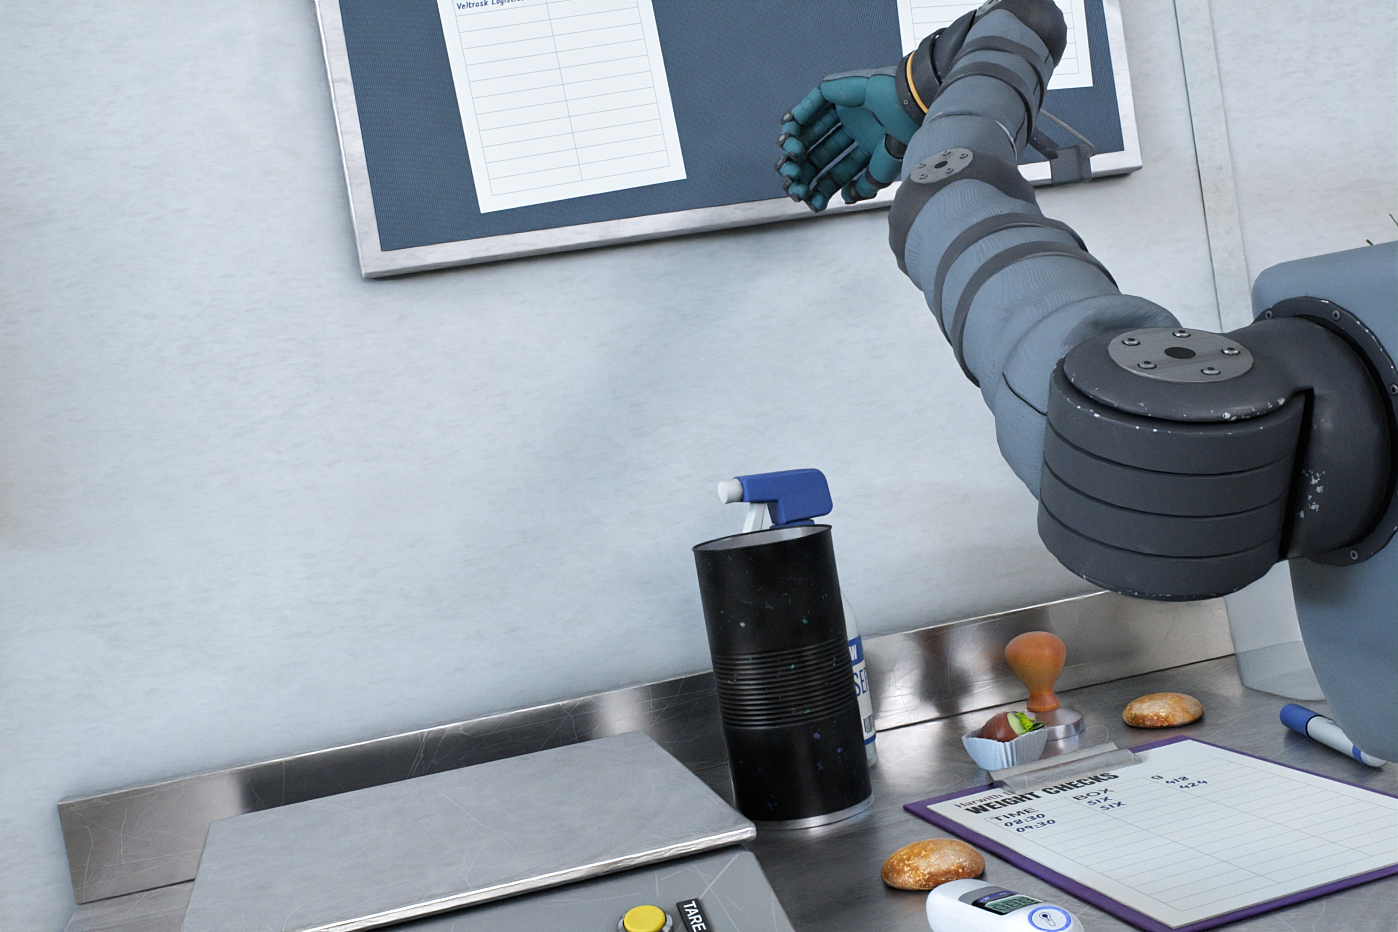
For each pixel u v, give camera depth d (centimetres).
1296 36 142.9
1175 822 95.4
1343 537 60.0
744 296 131.7
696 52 128.1
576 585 128.9
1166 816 96.8
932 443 135.6
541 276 127.9
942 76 105.1
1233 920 79.7
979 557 136.8
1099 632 137.2
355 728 125.1
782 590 107.5
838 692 109.2
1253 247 142.2
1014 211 75.4
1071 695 134.7
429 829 98.9
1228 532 57.2
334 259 124.2
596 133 126.2
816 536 108.8
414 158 123.2
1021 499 137.6
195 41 121.6
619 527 129.6
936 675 133.9
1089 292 66.5
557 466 128.4
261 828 106.5
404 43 122.9
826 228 133.2
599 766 108.7
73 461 120.1
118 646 121.0
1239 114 141.7
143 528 121.3
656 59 127.2
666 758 107.8
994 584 137.1
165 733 121.9
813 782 108.1
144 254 121.0
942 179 81.2
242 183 122.6
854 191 120.6
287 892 89.9
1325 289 61.0
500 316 127.2
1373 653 62.3
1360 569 61.8
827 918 89.8
